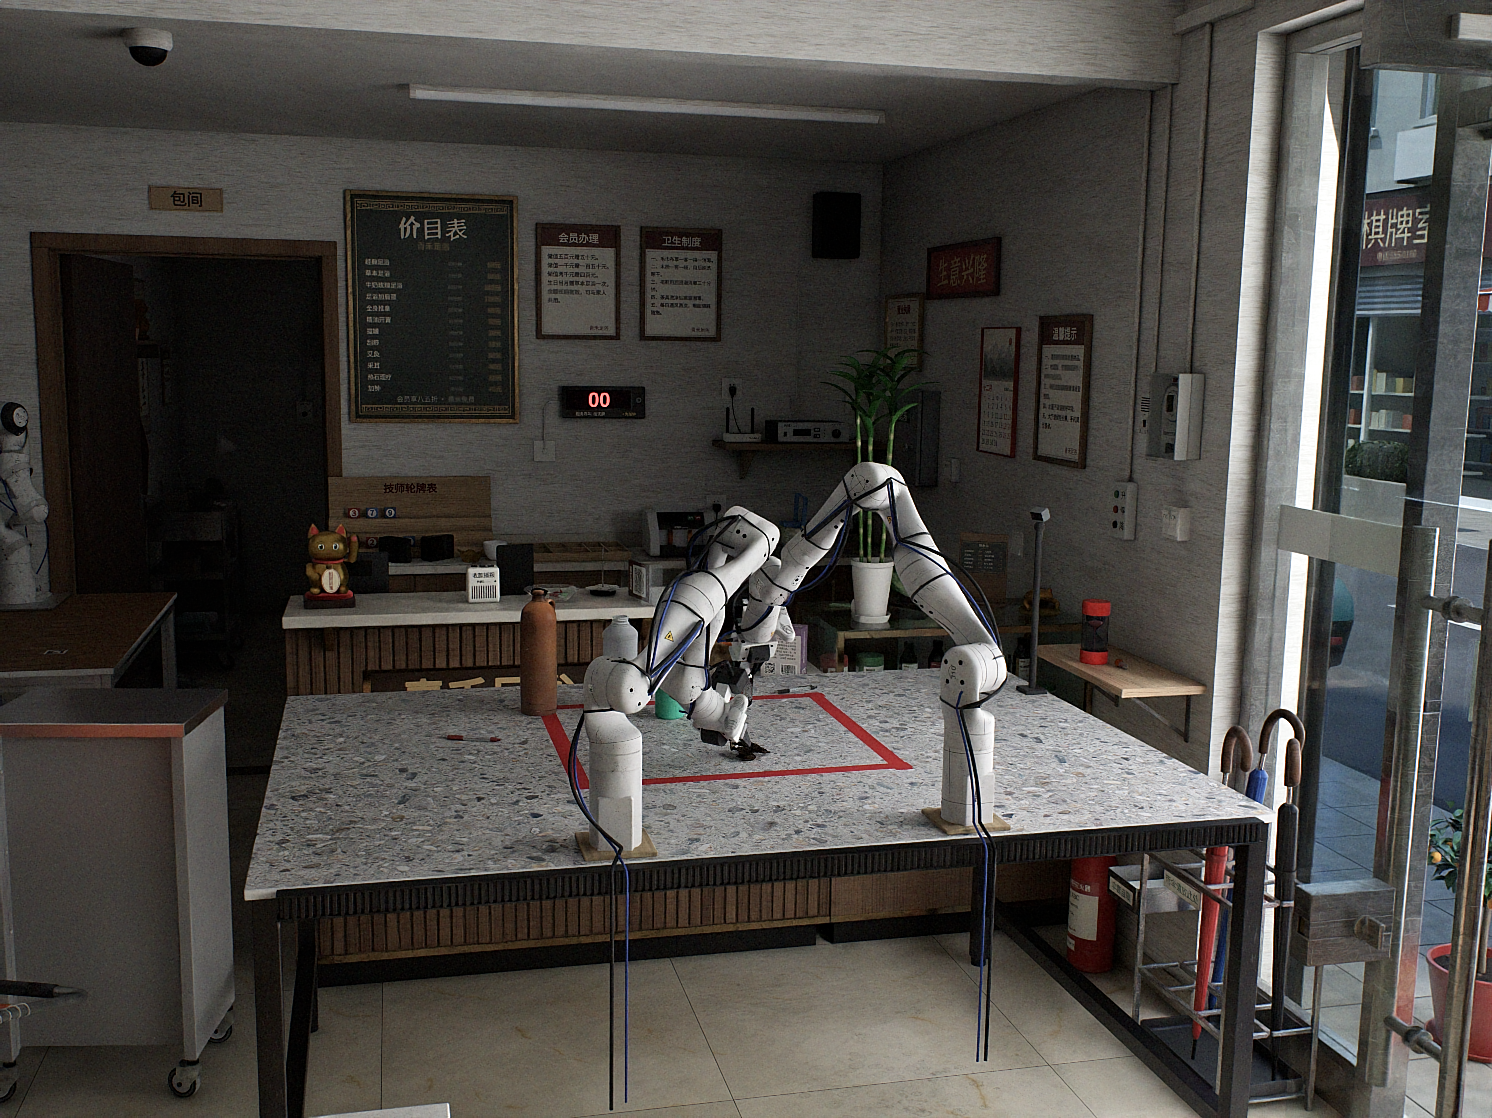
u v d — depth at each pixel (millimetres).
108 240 5349
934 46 3591
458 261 5656
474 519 5740
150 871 3263
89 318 5685
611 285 5809
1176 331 3792
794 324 6021
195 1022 3286
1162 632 3891
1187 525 3740
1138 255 3939
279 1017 2366
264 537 9110
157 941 3289
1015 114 4683
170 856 3261
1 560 5074
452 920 3924
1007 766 3060
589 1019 3740
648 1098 3355
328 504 5687
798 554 2900
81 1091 3345
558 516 5908
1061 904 4396
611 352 5859
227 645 7513
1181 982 3831
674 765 3028
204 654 7923
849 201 5842
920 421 5423
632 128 5129
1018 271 4736
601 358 5853
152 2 3166
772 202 5923
